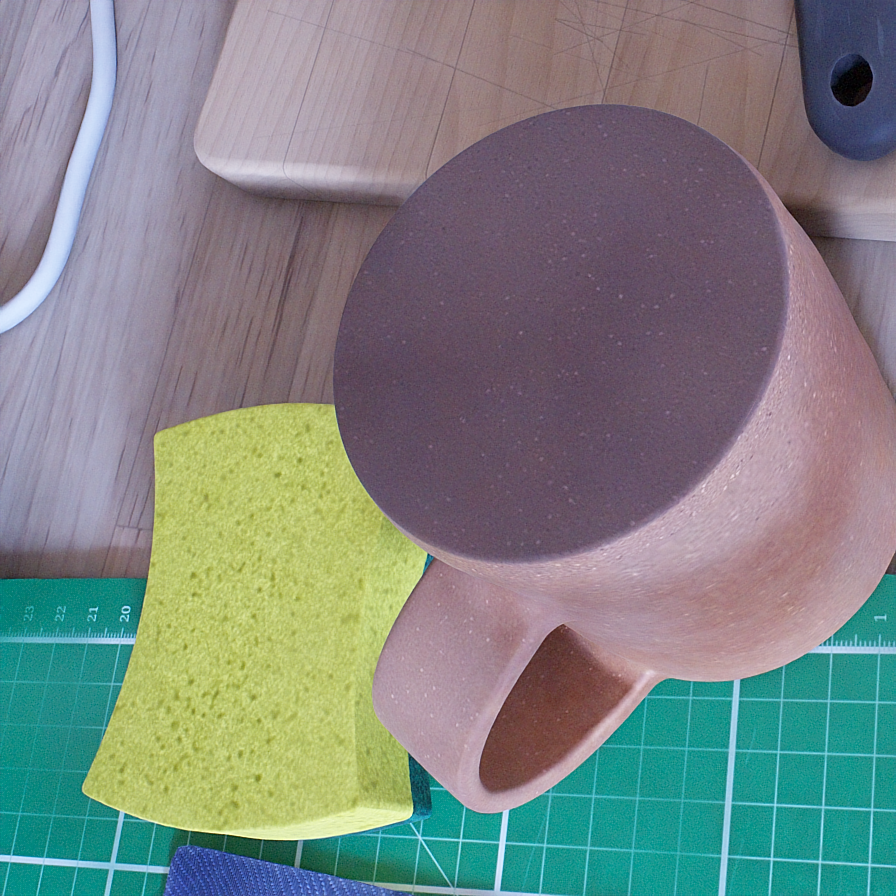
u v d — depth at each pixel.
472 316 0.270
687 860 0.319
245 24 0.412
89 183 0.442
